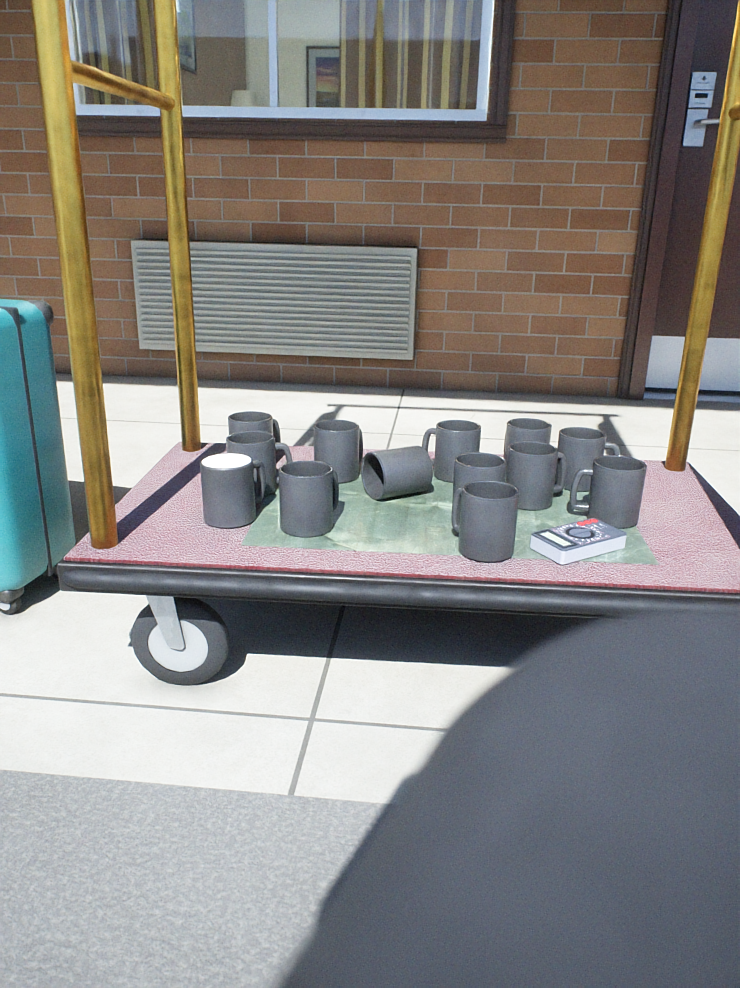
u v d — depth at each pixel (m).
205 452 1.580
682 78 2.686
